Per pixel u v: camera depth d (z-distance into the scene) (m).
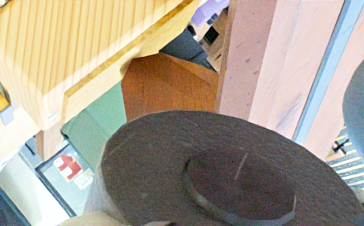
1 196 4.683
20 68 0.344
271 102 0.204
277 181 0.058
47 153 2.495
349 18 0.189
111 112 1.732
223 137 0.061
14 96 0.413
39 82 0.344
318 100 0.241
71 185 5.097
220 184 0.056
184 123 0.061
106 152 0.056
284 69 0.188
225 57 0.199
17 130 0.681
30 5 0.348
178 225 0.051
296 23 0.165
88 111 1.724
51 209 5.107
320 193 0.059
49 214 5.102
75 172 4.894
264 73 0.178
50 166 5.028
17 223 4.673
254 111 0.199
